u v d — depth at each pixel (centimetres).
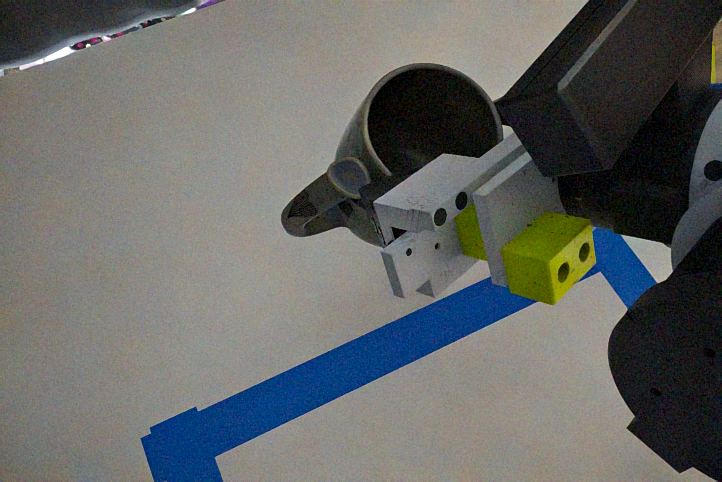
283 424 48.3
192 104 62.2
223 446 47.5
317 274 54.0
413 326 52.0
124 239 55.4
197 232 55.8
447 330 51.8
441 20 67.6
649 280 54.1
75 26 64.1
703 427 16.4
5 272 53.8
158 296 53.0
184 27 66.8
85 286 53.3
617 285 53.8
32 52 63.5
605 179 24.1
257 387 49.6
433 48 65.8
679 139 21.8
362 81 63.7
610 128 18.3
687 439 17.1
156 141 60.1
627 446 47.9
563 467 47.1
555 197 25.8
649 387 17.0
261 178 58.4
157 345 51.1
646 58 19.1
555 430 48.3
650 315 15.6
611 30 18.4
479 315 52.5
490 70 64.5
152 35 66.3
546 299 23.7
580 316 52.6
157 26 66.8
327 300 53.0
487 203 23.1
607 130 18.2
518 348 51.2
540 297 23.9
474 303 52.9
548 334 51.8
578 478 46.8
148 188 57.8
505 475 46.8
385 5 68.6
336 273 54.1
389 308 52.7
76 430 48.0
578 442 47.9
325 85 63.4
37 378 49.8
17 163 58.9
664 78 19.6
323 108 62.1
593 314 52.6
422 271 24.5
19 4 59.0
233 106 62.1
